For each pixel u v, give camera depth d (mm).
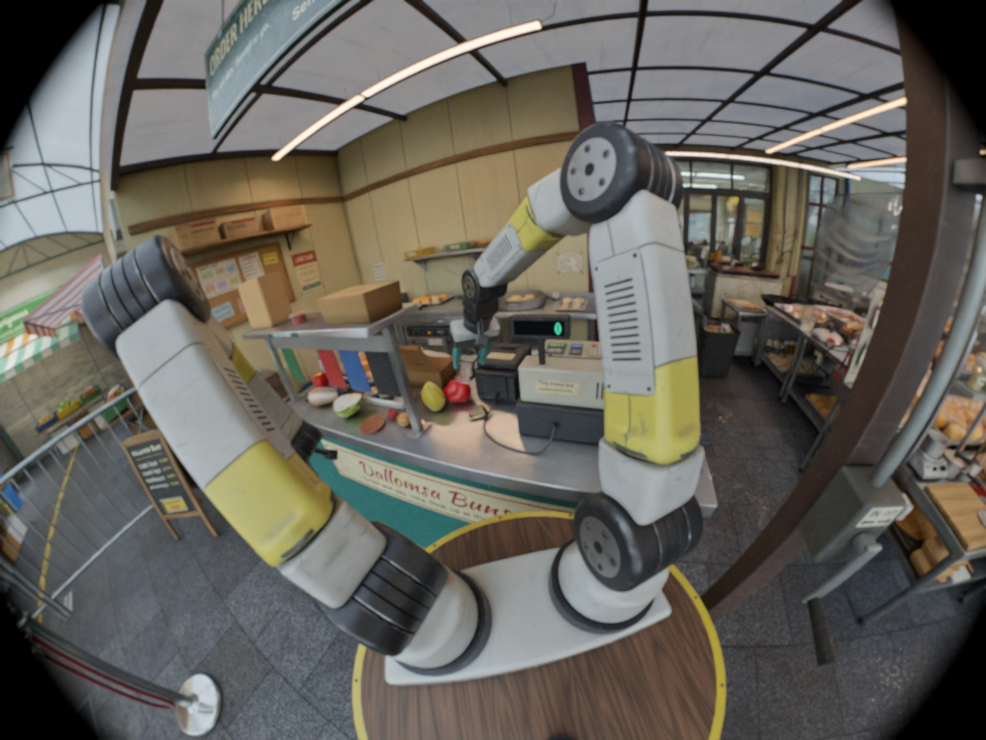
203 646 680
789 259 3555
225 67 370
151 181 986
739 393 2114
